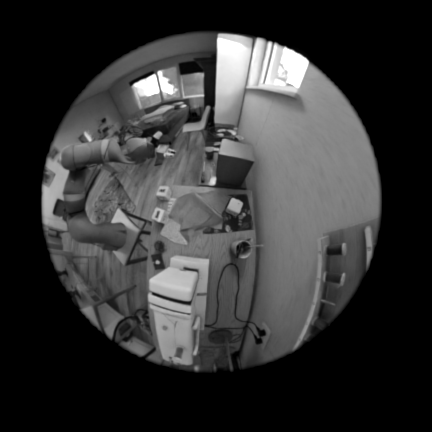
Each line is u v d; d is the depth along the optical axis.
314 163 0.146
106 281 0.634
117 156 0.287
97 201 1.276
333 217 0.094
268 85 0.263
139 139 0.340
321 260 0.076
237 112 0.757
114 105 1.234
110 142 0.222
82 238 0.165
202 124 1.534
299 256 0.176
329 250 0.070
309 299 0.072
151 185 1.444
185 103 2.120
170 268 0.226
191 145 1.901
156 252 0.399
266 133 0.380
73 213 0.143
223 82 0.441
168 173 1.548
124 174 1.589
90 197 1.329
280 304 0.152
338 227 0.077
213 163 0.730
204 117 1.434
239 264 0.387
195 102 2.173
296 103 0.125
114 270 0.782
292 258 0.201
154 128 1.403
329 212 0.107
